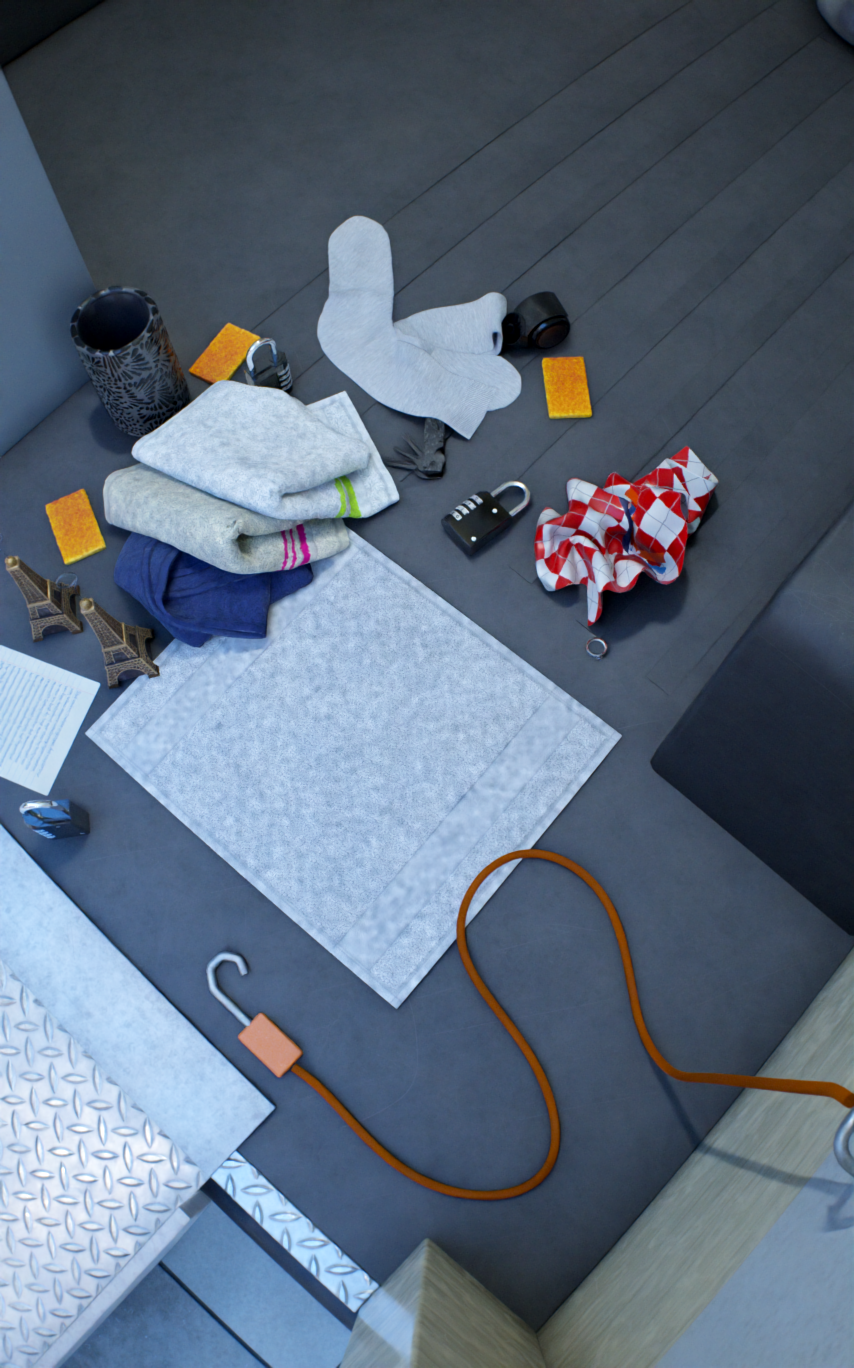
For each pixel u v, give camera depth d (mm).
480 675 1012
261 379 1069
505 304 1139
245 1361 1314
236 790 978
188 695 1008
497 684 1009
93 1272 883
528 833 962
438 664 1016
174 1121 880
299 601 1039
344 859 956
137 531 1016
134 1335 1323
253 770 984
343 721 998
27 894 945
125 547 1017
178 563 1006
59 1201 896
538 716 998
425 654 1019
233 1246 1365
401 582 1044
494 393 1114
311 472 999
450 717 999
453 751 988
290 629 1029
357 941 932
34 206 896
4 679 1019
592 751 987
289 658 1019
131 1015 910
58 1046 906
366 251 1184
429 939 932
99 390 1039
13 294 954
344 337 1143
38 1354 891
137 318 1035
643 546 1033
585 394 1110
